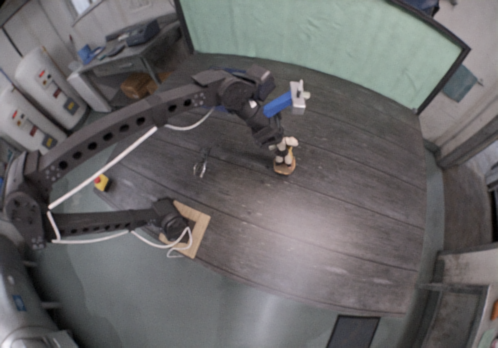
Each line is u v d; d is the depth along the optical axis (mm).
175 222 438
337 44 712
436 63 491
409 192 641
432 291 985
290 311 1079
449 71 458
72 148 134
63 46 986
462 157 1137
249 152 713
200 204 639
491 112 611
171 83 905
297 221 614
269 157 704
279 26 724
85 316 884
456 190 1365
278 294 525
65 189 1431
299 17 640
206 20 764
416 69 598
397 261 542
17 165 68
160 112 221
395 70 677
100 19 846
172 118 794
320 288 528
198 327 1018
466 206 1285
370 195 642
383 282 517
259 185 663
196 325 1024
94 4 601
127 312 1003
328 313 1058
